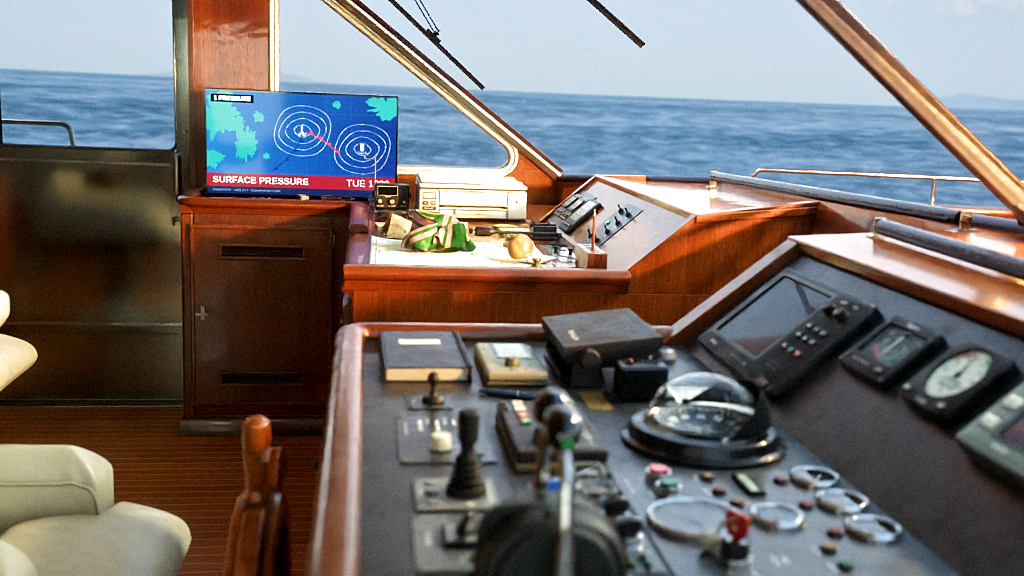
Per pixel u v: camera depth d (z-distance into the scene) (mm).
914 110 1837
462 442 1183
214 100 4142
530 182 4563
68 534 1790
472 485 1184
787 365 1600
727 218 2742
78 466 1882
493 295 2706
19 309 4456
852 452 1346
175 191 4404
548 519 883
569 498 849
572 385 1671
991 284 1524
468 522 1073
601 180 3831
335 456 1239
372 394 1586
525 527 876
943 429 1264
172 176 4434
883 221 1960
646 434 1377
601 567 878
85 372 4536
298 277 4098
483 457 1326
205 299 4068
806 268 1898
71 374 4530
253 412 4195
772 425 1431
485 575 879
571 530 849
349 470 1197
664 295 2765
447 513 1153
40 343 4490
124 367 4553
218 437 4171
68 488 1878
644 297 2759
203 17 4271
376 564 1024
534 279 2689
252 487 1348
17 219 4390
